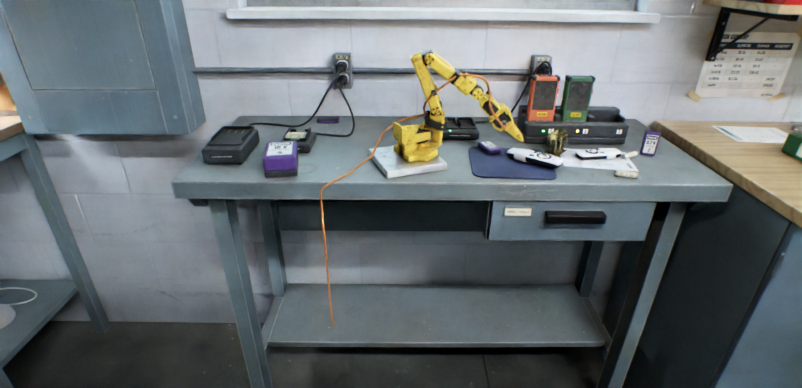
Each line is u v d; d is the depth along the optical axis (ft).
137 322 6.151
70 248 5.308
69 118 4.335
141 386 5.215
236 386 5.241
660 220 4.012
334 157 3.763
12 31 3.952
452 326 5.063
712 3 4.114
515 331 4.998
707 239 3.996
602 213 3.462
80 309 6.054
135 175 5.098
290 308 5.299
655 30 4.380
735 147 4.074
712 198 3.425
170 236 5.494
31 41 3.993
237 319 4.276
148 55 4.070
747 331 3.562
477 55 4.491
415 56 3.280
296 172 3.416
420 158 3.531
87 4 3.847
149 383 5.255
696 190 3.391
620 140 4.062
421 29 4.371
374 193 3.388
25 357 5.567
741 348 3.653
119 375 5.349
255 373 4.633
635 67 4.551
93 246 5.561
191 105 4.446
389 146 3.832
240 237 4.072
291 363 5.562
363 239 5.527
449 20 4.333
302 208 5.226
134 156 4.987
